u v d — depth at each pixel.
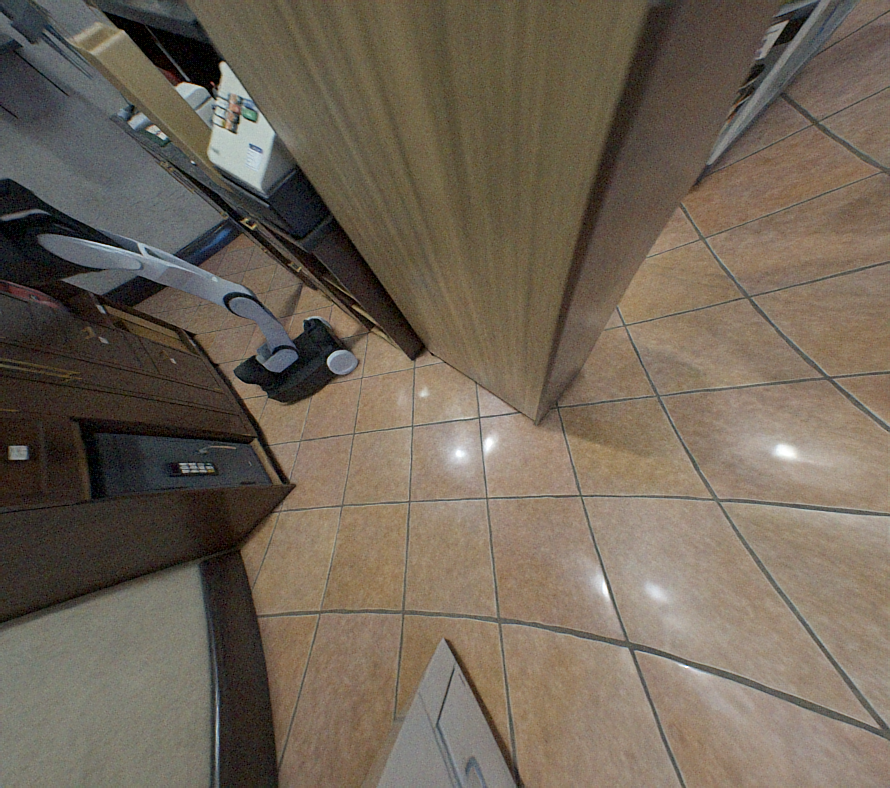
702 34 0.220
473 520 1.111
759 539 0.875
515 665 0.906
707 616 0.841
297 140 0.593
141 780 0.909
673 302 1.254
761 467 0.936
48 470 0.913
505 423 1.249
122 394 1.308
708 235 1.347
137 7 1.334
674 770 0.784
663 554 0.904
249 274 2.739
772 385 1.023
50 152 2.470
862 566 0.831
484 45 0.243
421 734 0.685
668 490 0.965
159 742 0.951
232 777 0.968
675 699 0.810
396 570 1.126
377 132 0.396
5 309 1.464
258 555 1.364
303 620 1.170
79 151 2.514
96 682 0.968
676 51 0.205
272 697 1.103
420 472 1.278
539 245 0.337
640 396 1.119
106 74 0.971
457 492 1.181
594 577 0.925
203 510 1.156
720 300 1.198
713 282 1.241
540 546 1.002
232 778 0.967
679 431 1.029
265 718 1.068
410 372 1.576
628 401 1.124
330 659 1.082
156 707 0.982
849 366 1.002
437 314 0.848
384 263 0.803
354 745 0.974
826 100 1.451
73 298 2.055
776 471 0.926
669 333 1.198
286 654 1.142
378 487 1.315
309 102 0.467
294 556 1.301
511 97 0.249
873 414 0.944
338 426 1.569
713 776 0.772
